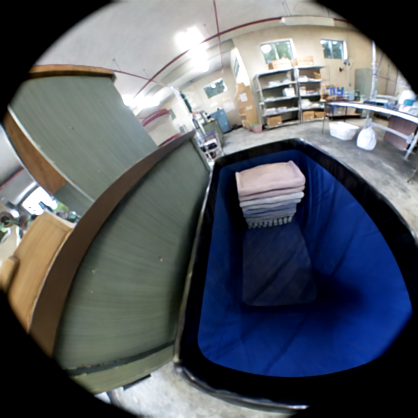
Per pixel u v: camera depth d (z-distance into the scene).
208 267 0.225
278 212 0.472
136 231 0.167
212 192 0.359
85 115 0.065
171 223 0.266
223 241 0.357
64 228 0.058
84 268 0.065
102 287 0.077
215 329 0.153
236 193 0.680
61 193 0.213
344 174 0.157
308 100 1.495
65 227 0.059
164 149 0.230
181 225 0.304
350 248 0.142
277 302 0.305
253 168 0.476
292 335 0.101
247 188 0.390
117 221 0.135
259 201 0.424
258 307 0.316
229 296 0.286
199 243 0.218
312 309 0.180
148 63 0.899
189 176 0.404
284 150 0.409
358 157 0.588
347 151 0.738
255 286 0.407
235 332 0.158
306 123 1.977
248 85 1.870
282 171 0.373
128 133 0.155
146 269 0.160
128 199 0.163
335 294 0.148
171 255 0.235
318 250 0.305
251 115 2.645
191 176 0.419
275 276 0.398
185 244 0.299
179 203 0.316
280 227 0.562
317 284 0.260
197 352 0.078
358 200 0.122
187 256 0.292
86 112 0.065
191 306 0.133
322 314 0.129
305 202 0.413
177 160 0.342
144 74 1.176
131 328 0.076
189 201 0.372
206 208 0.289
